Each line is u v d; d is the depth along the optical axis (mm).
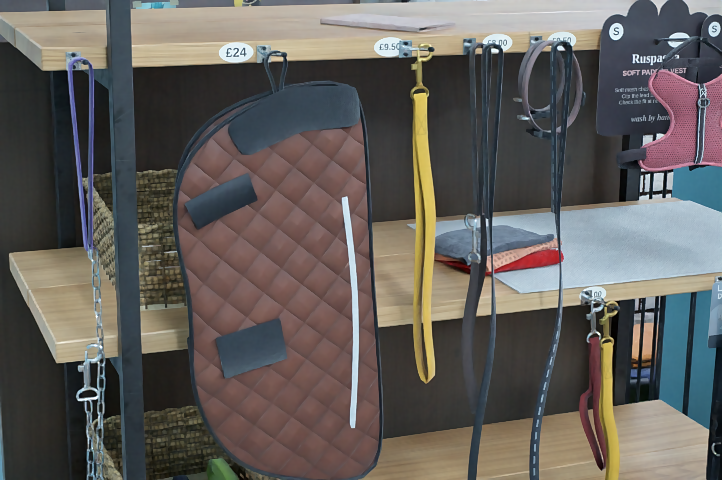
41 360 2203
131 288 1669
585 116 2454
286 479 1774
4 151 2102
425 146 1724
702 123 1786
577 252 2098
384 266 2023
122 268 1659
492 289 1793
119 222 1644
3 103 2084
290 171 1671
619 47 1849
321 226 1706
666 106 1776
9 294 2159
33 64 2086
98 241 1997
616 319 2517
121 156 1625
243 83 2212
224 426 1724
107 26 1598
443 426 2504
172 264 1798
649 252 2102
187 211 1636
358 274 1743
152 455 2195
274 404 1739
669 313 3864
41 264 2015
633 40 1854
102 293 1878
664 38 1848
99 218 1934
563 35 1826
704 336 3714
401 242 2157
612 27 1838
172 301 1811
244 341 1696
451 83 2344
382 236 2192
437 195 2386
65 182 2084
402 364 2442
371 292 1760
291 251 1698
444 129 2360
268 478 2080
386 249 2116
